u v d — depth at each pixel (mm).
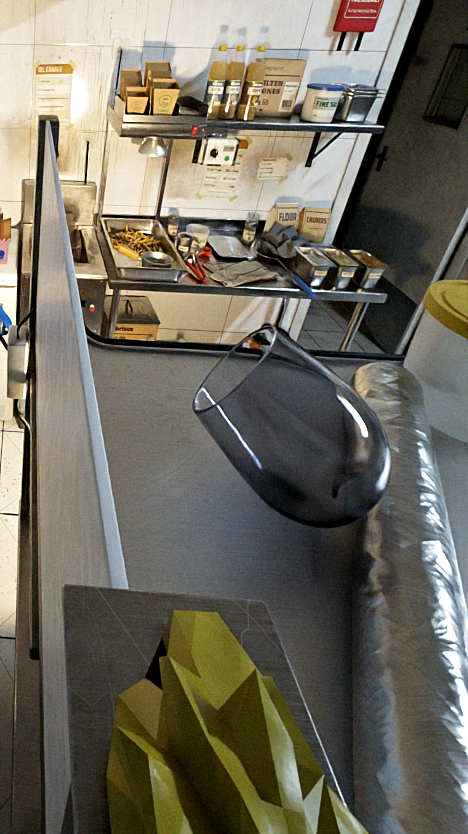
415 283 2790
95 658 106
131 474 338
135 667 105
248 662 89
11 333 842
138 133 1836
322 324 3264
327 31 2013
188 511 314
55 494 290
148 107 1824
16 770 689
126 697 90
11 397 870
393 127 3055
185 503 319
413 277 2808
